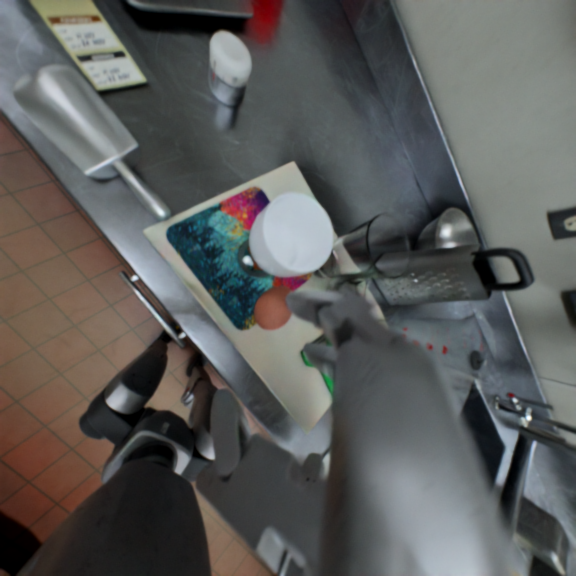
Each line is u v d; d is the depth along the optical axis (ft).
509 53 1.191
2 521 2.467
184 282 0.905
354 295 0.388
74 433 2.802
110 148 0.833
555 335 1.818
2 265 2.610
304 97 1.338
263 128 1.182
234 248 1.011
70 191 0.782
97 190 0.818
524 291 1.801
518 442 2.573
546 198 1.402
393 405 0.179
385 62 1.570
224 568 3.525
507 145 1.395
